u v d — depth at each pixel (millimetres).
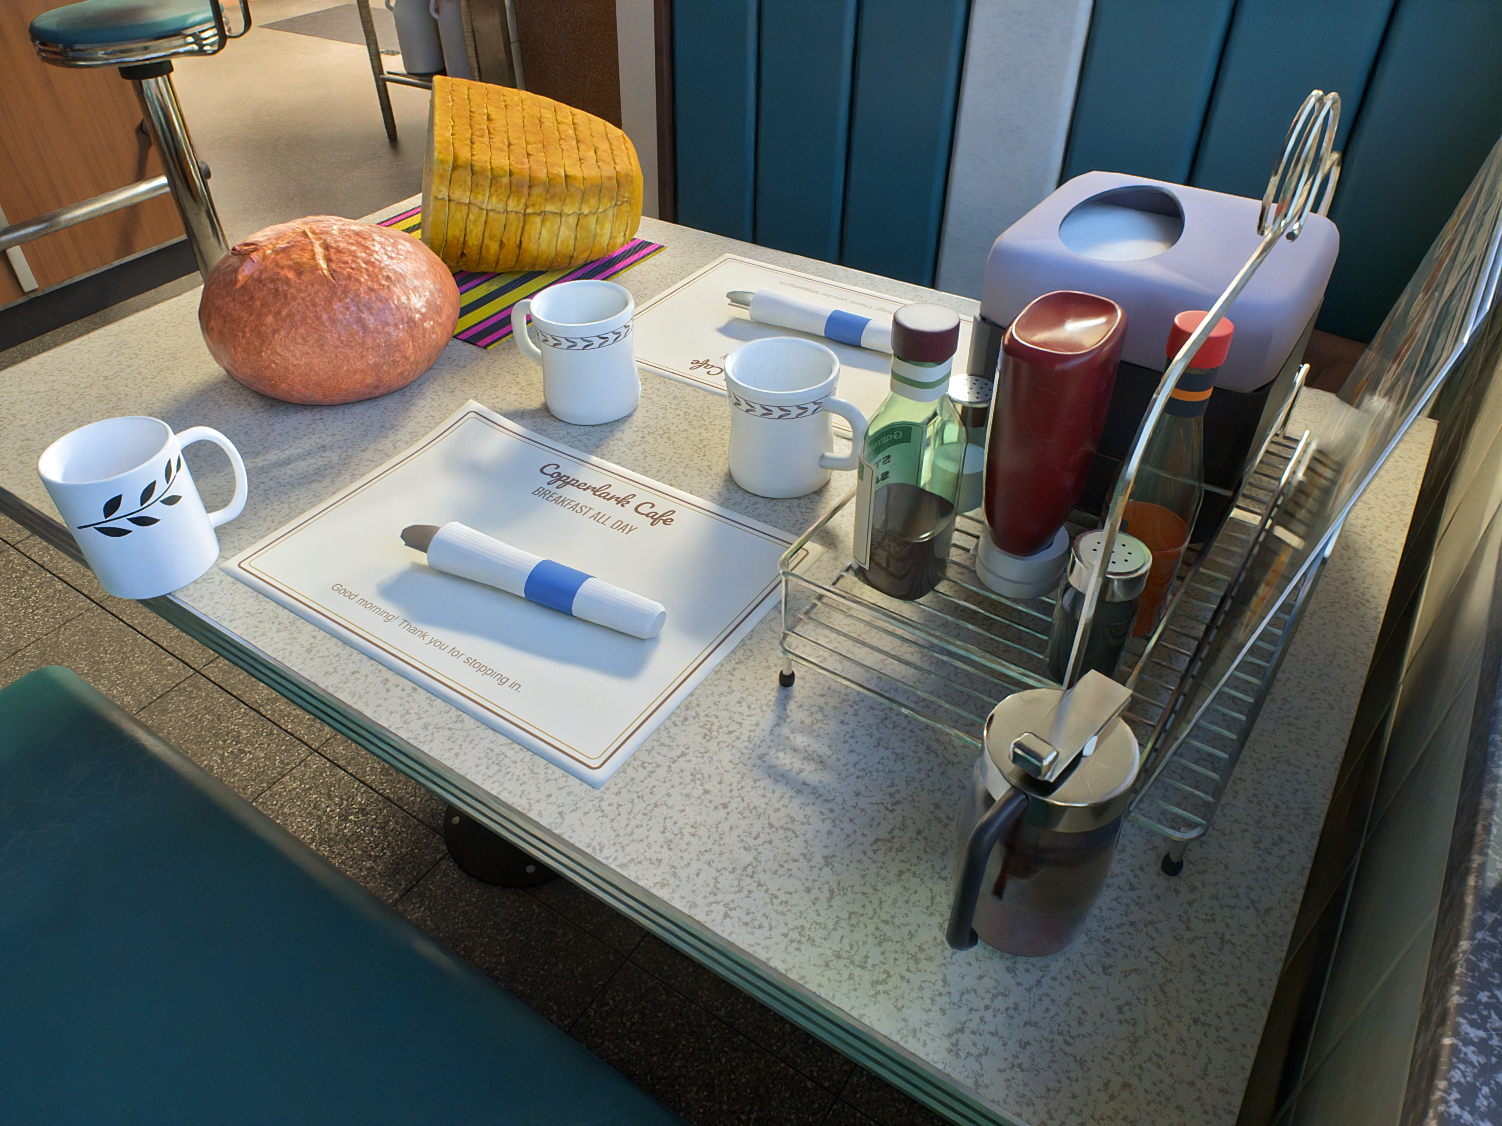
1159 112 1210
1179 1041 455
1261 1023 460
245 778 1523
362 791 1502
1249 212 660
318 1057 744
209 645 699
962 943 443
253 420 871
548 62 3203
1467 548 619
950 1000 471
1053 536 595
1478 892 280
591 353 813
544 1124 707
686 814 554
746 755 584
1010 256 623
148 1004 777
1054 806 409
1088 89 1241
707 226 1663
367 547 735
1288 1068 506
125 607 1821
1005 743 431
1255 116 1156
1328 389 1086
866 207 1487
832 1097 1159
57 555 1939
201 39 2013
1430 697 543
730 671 635
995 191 1368
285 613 683
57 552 1946
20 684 1040
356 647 656
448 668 641
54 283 2596
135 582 687
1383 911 449
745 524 748
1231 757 505
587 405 841
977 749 584
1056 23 1225
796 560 715
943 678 576
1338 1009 454
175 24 1965
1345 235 1164
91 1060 744
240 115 4088
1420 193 1104
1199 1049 452
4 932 825
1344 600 674
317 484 797
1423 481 1045
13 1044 754
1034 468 545
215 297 829
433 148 958
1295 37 1098
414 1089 726
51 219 2370
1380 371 518
